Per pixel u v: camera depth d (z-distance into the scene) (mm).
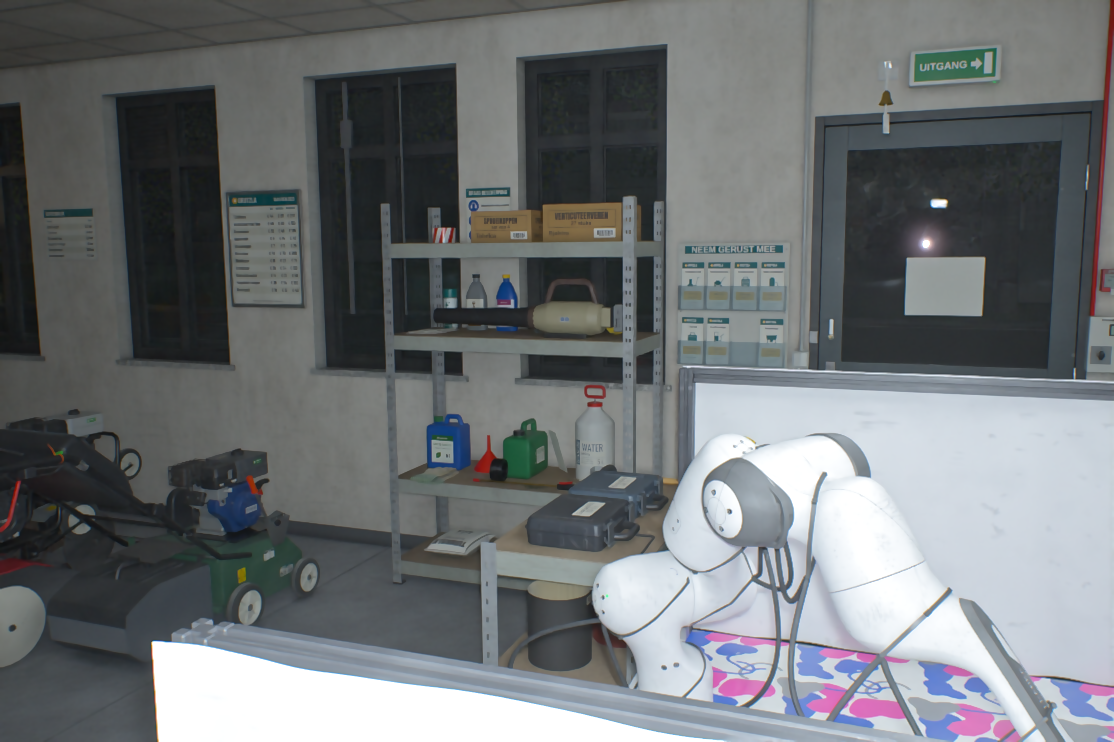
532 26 4369
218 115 5084
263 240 5071
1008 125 3703
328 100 4952
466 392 4740
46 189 5609
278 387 5166
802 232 4026
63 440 3170
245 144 5043
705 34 4086
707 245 4187
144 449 5584
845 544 984
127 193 5513
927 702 1727
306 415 5121
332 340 5116
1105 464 1744
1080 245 3663
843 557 984
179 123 5329
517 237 4121
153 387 5497
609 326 4013
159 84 5203
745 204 4115
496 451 4720
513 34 4408
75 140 5478
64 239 5602
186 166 5330
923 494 1869
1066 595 1803
